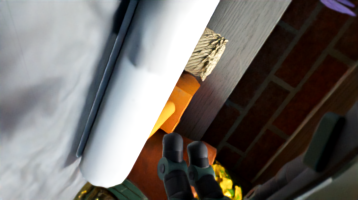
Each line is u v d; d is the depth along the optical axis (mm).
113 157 233
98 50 192
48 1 123
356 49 519
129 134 220
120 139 222
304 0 524
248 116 643
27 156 185
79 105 215
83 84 201
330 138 57
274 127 630
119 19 194
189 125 617
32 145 183
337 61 537
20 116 153
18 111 148
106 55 208
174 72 199
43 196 256
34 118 167
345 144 52
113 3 174
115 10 182
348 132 52
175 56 187
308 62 557
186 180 132
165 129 446
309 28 536
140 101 202
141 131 225
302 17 535
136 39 181
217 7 511
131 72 192
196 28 181
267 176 620
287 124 616
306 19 534
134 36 183
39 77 148
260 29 496
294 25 545
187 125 619
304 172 64
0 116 137
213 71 555
